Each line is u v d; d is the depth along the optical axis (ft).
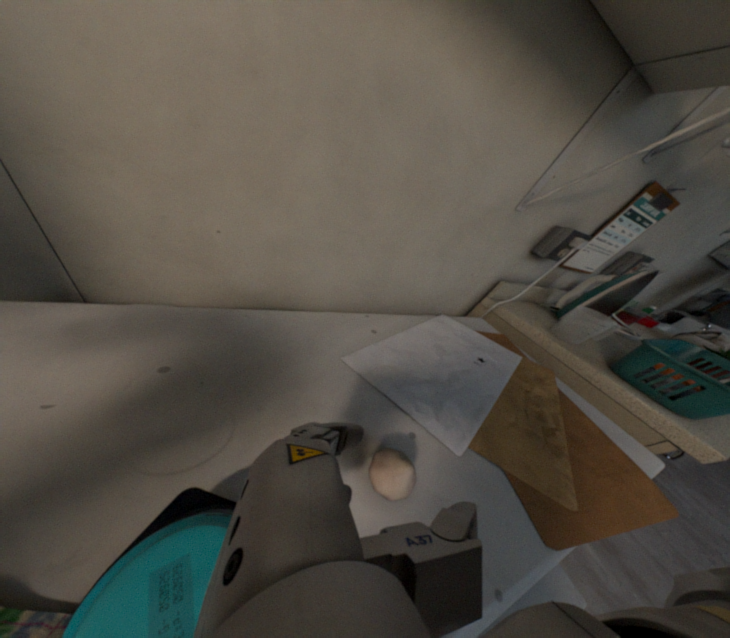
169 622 0.374
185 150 1.004
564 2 0.996
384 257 1.778
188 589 0.405
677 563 3.202
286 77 0.928
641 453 1.298
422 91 1.085
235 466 0.715
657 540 3.398
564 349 1.905
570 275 2.842
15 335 0.862
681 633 0.179
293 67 0.913
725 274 4.669
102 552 0.513
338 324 1.522
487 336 2.006
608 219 2.221
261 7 0.790
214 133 0.990
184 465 0.681
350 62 0.948
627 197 2.061
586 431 1.318
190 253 1.338
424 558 0.277
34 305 0.993
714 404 1.357
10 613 0.419
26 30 0.702
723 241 3.400
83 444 0.657
